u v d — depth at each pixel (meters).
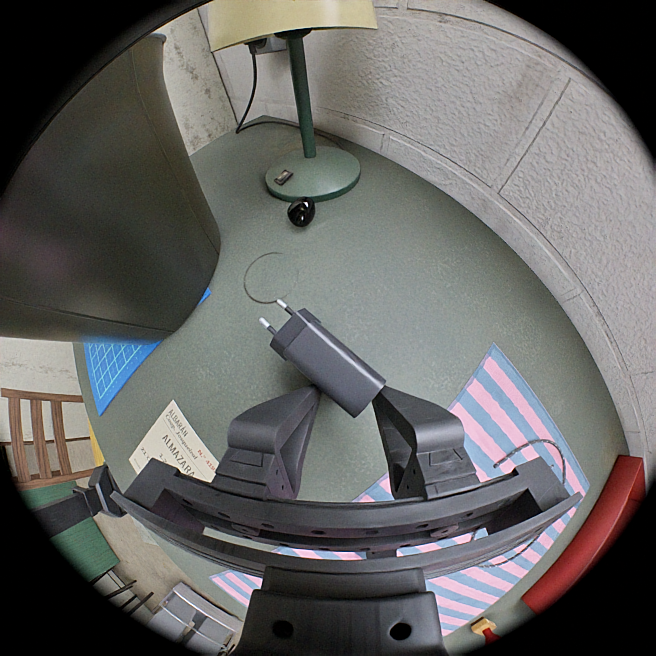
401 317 0.208
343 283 0.221
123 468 0.160
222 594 0.104
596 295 0.145
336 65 0.183
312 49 0.166
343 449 0.174
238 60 0.240
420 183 0.265
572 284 0.176
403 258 0.227
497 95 0.100
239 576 0.120
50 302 0.054
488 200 0.222
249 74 0.277
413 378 0.190
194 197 0.155
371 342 0.202
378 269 0.224
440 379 0.188
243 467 0.055
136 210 0.090
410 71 0.139
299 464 0.087
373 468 0.167
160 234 0.122
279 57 0.204
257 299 0.220
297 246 0.237
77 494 0.088
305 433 0.102
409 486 0.060
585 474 0.119
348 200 0.256
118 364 0.201
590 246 0.125
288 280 0.224
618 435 0.120
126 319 0.129
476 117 0.142
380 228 0.240
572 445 0.142
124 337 0.146
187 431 0.179
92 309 0.090
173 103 0.296
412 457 0.061
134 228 0.095
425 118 0.192
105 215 0.068
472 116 0.144
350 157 0.265
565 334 0.189
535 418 0.164
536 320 0.198
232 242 0.245
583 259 0.143
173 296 0.170
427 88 0.149
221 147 0.334
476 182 0.218
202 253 0.191
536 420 0.163
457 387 0.185
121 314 0.121
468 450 0.164
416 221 0.242
